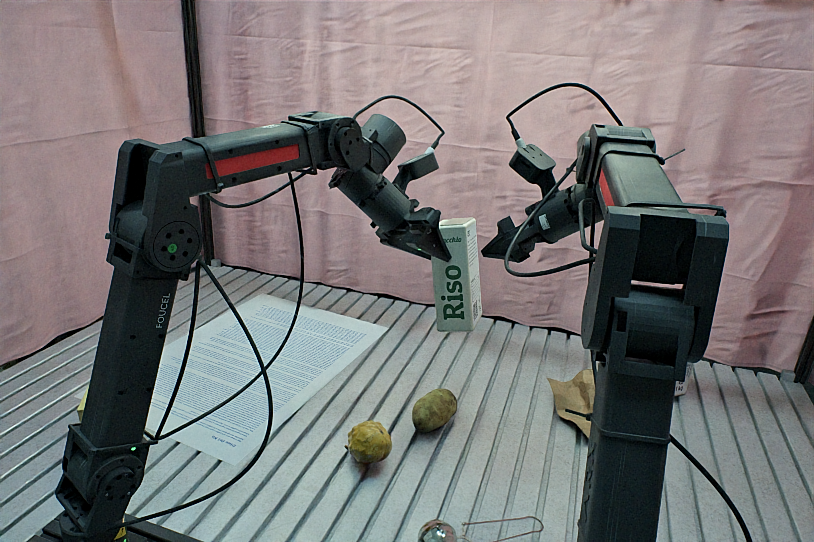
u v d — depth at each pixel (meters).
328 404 1.003
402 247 0.851
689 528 0.774
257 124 1.375
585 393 1.014
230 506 0.766
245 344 1.165
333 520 0.754
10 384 0.994
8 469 0.807
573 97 1.123
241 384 1.032
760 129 1.046
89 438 0.585
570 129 1.145
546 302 1.288
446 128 1.235
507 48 1.135
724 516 0.797
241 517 0.749
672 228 0.427
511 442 0.922
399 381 1.069
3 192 0.986
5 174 0.985
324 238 1.424
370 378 1.073
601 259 0.436
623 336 0.432
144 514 0.745
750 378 1.149
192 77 1.364
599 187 0.569
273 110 1.355
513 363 1.153
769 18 0.983
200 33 1.350
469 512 0.779
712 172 1.084
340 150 0.695
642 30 1.046
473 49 1.156
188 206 0.554
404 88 1.238
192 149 0.562
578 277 1.253
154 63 1.272
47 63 1.024
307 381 1.052
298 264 1.482
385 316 1.318
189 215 0.557
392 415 0.971
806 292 1.111
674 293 0.441
